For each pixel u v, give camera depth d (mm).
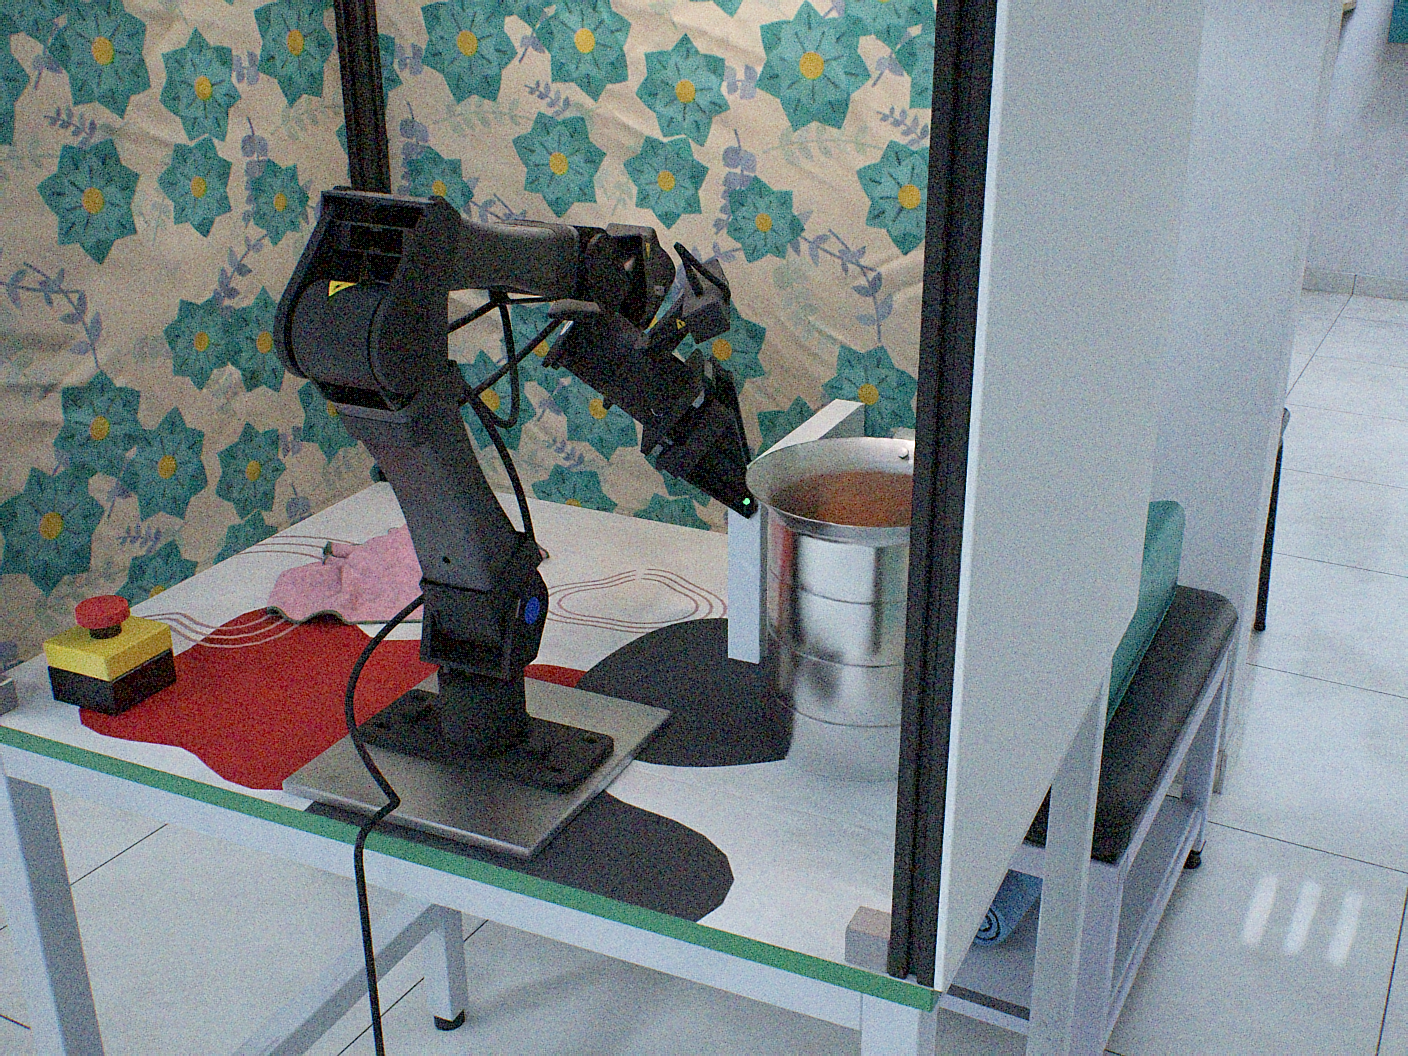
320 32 1500
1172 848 2175
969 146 735
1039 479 939
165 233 1359
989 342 773
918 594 834
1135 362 1199
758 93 1402
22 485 1262
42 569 1295
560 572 1489
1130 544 1335
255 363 1493
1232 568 2405
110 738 1181
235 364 1468
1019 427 866
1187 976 2106
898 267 1410
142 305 1348
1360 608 3236
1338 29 2163
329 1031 1968
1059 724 1152
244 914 2188
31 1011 1343
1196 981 2097
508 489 1679
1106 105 939
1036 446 916
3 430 1235
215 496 1472
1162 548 1985
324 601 1374
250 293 1471
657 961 1024
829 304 1450
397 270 913
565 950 2129
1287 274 2213
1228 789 2557
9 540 1259
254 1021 1982
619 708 1221
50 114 1227
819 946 965
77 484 1315
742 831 1082
